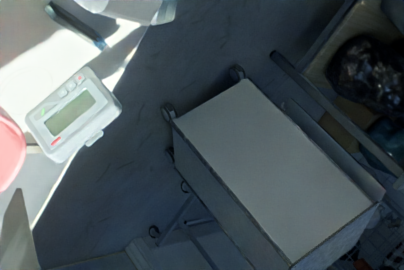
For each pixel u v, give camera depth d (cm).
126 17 29.4
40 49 47.3
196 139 223.7
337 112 237.2
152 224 311.8
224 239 362.1
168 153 257.8
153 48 202.6
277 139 223.7
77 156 220.5
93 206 256.3
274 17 239.2
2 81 47.2
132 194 271.9
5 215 14.7
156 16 44.9
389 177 415.6
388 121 341.0
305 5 248.3
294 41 265.3
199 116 230.5
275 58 256.8
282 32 252.3
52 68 49.7
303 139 223.7
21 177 55.4
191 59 222.5
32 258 13.1
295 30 258.4
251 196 208.6
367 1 238.1
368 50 244.6
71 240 266.0
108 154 233.5
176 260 317.6
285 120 229.2
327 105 240.1
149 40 198.0
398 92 242.9
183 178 255.6
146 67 207.9
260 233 204.3
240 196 208.6
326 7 261.4
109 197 259.7
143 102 222.7
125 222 288.7
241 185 211.3
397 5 239.0
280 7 236.6
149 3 29.7
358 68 244.7
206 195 239.0
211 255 340.3
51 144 49.4
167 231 302.0
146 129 238.2
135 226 299.7
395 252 352.7
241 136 224.6
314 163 217.0
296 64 283.7
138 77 209.1
